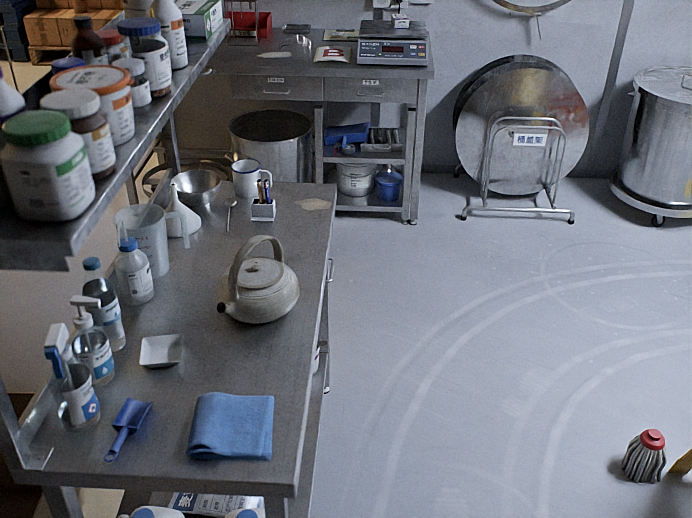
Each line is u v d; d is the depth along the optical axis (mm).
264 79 3044
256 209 1865
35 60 5344
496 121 3300
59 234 917
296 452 1218
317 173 3293
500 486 2139
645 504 2086
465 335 2734
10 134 876
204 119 3783
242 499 1802
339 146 3338
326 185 2043
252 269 1517
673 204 3278
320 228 1842
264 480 1168
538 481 2155
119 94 1106
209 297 1588
